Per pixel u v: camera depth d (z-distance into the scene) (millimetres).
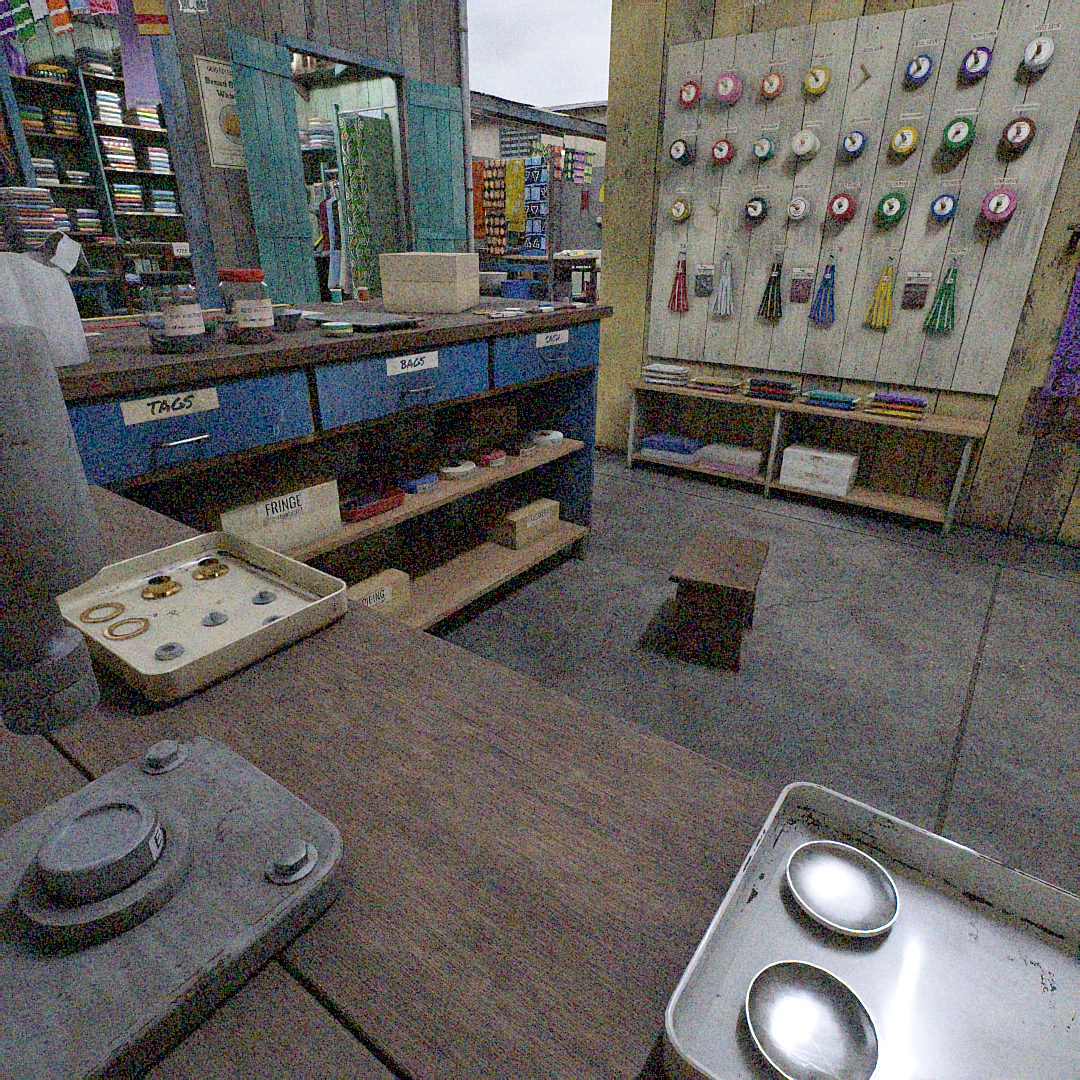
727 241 2839
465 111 5438
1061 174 2187
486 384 1663
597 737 330
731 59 2610
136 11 1393
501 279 7777
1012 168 2235
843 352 2718
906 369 2607
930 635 1929
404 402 1459
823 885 250
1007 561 2387
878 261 2544
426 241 5449
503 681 370
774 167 2645
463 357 1573
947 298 2425
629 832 277
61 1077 178
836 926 228
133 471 1041
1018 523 2575
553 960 228
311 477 1476
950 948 229
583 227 12508
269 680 368
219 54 3929
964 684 1716
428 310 1773
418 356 1458
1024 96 2162
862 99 2411
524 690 363
